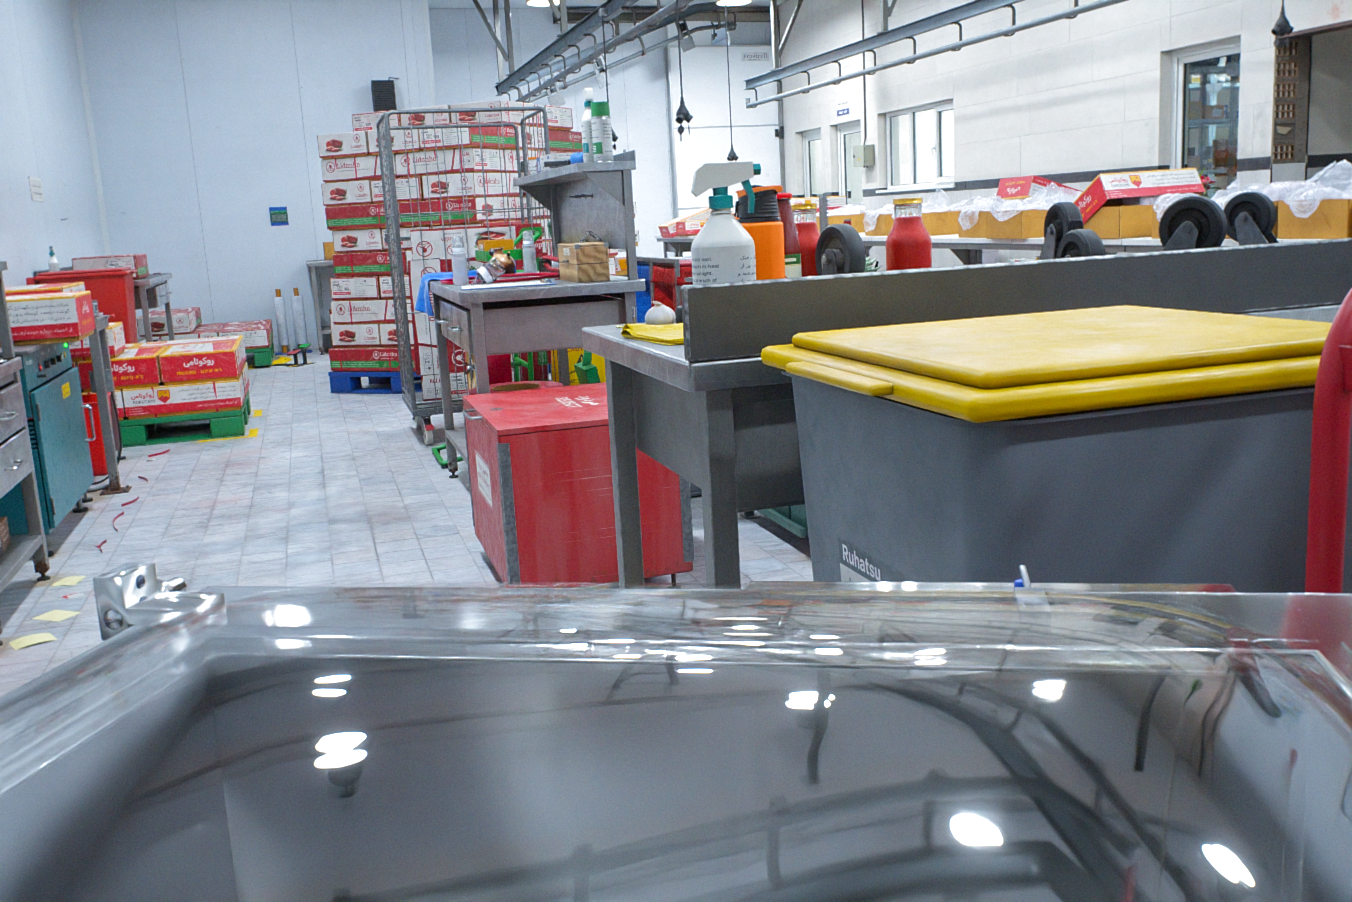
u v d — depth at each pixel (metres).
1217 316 1.415
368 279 8.288
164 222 11.233
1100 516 1.117
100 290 7.705
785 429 1.717
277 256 11.572
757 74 18.074
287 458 6.079
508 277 4.890
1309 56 9.201
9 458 3.696
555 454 3.384
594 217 4.703
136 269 8.276
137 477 5.794
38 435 4.281
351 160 8.203
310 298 11.722
